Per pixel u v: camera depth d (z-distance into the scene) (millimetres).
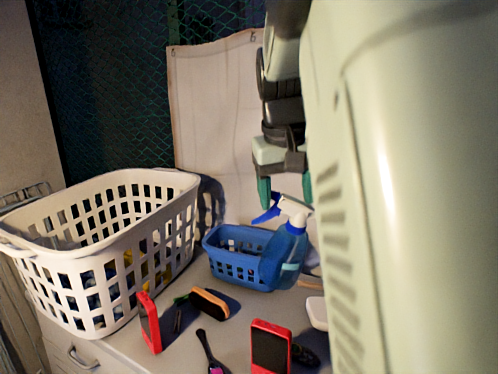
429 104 62
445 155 60
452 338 57
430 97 62
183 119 1048
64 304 690
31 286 782
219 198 1048
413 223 62
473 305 56
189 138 1054
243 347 646
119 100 3114
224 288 831
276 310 731
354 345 84
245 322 709
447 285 58
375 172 69
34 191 1385
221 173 978
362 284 74
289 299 760
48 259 633
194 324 724
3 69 1224
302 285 796
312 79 108
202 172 1029
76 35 2640
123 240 668
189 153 1072
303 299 754
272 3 123
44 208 938
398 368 64
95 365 774
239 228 911
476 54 59
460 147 59
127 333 726
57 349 944
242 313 737
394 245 65
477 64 59
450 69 61
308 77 113
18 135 1300
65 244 994
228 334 683
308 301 715
